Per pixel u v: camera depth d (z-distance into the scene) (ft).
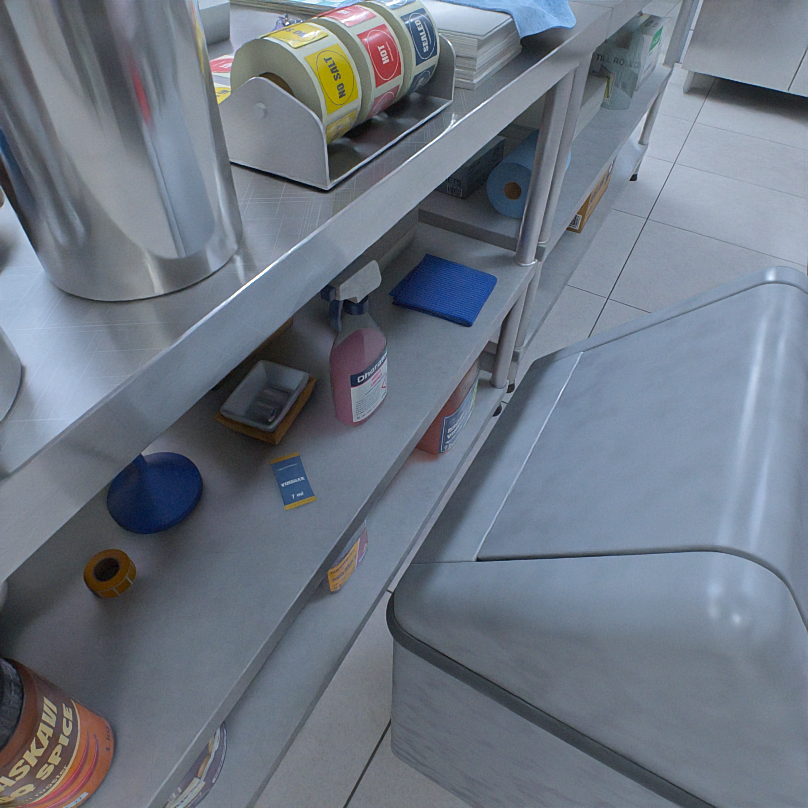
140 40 0.729
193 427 2.624
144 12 0.715
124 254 0.907
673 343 1.468
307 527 2.287
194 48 0.820
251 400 2.647
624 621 0.926
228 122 1.265
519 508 1.359
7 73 0.690
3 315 0.946
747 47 9.234
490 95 1.716
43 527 0.804
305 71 1.131
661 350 1.483
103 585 2.011
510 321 3.947
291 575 2.144
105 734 1.666
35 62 0.684
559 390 1.720
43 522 0.800
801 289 1.361
